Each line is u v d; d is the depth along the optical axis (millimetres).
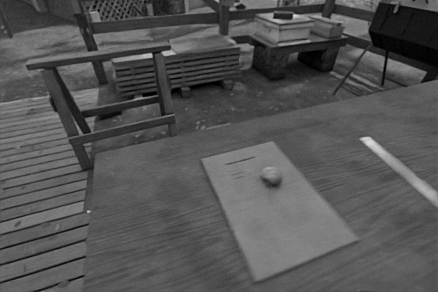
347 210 448
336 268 364
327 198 472
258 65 2917
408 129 656
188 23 2727
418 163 547
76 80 2824
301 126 676
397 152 579
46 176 1551
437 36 1527
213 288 345
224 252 388
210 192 489
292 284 347
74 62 1328
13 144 1837
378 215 438
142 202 471
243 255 380
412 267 363
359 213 443
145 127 1624
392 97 808
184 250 391
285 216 436
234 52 2382
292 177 514
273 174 478
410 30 1673
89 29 2344
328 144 609
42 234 1216
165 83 1569
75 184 1492
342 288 342
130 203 469
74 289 1007
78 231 1227
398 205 455
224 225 428
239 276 358
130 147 612
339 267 366
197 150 598
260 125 683
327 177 517
